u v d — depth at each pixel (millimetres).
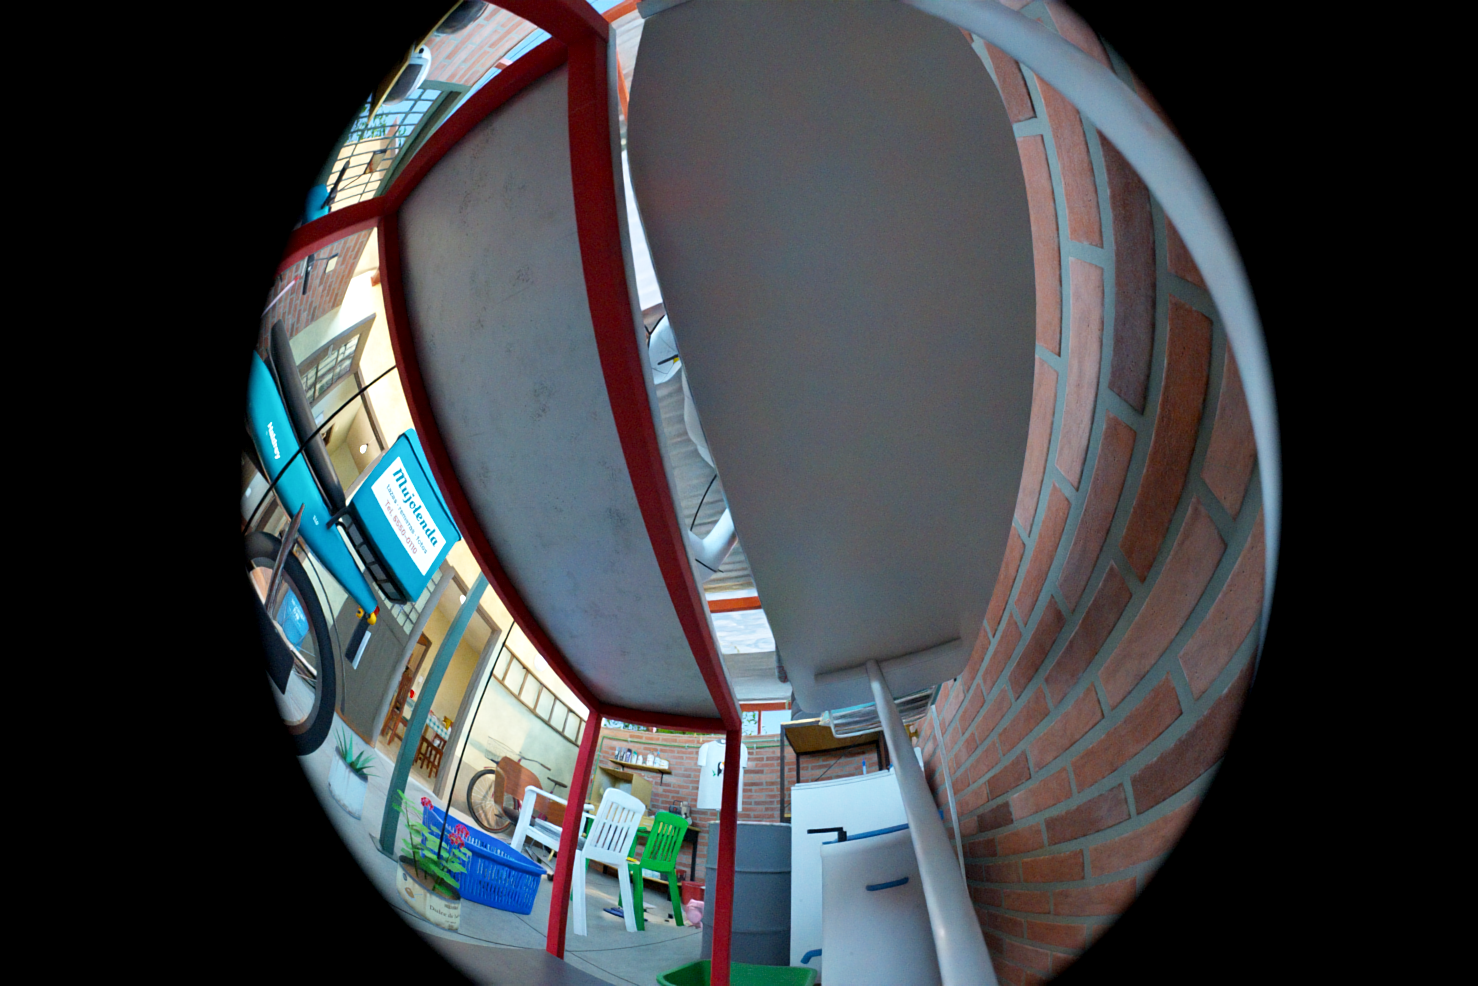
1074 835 156
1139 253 101
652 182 184
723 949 212
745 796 2990
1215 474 64
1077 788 197
